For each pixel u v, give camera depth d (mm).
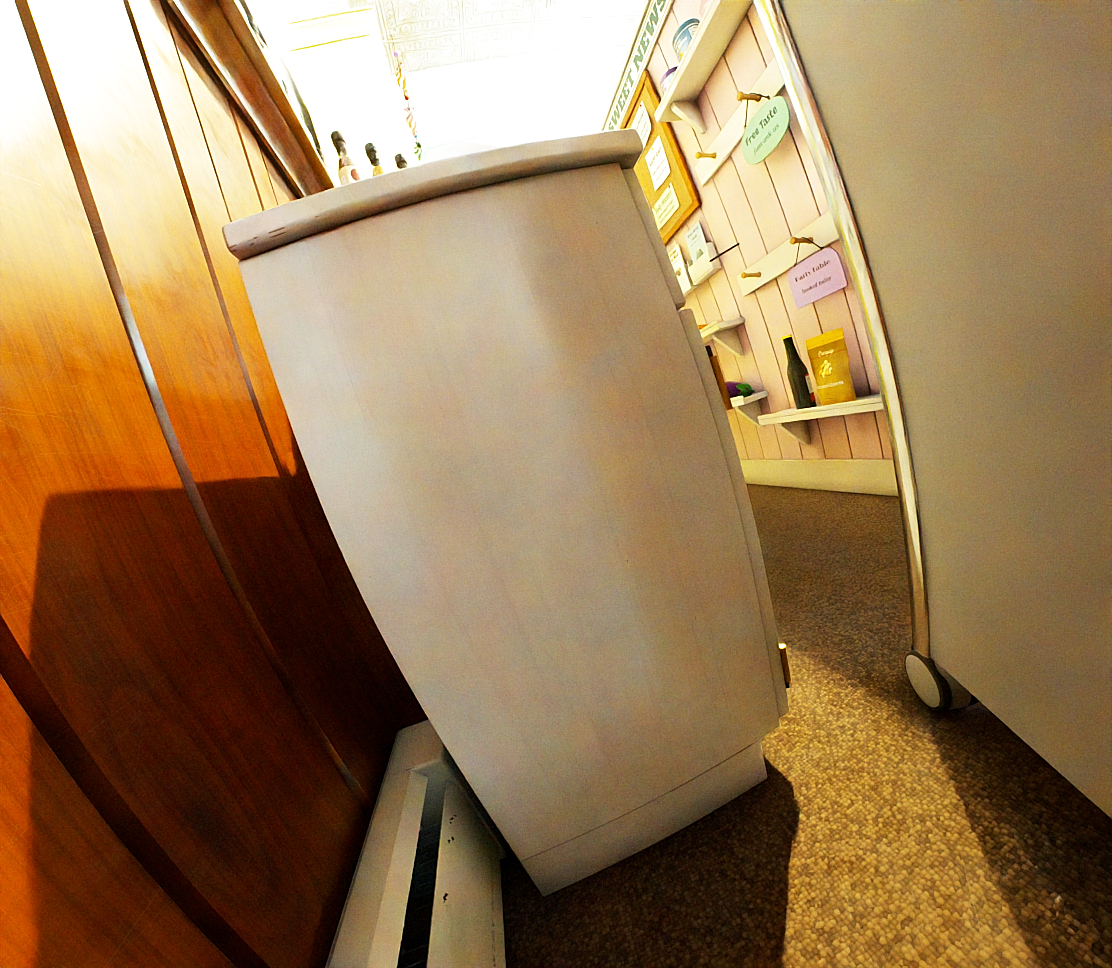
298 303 230
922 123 172
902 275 235
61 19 198
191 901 129
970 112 145
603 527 290
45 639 118
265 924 151
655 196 1283
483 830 323
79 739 117
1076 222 123
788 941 223
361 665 383
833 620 559
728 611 322
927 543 301
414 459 258
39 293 153
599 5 2241
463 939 203
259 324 225
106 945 95
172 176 295
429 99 2559
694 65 800
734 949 231
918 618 332
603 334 277
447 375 257
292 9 1572
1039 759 256
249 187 481
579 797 311
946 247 190
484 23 2151
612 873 321
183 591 197
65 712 116
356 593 446
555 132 2969
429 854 278
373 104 1212
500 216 253
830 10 193
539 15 2205
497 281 257
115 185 221
